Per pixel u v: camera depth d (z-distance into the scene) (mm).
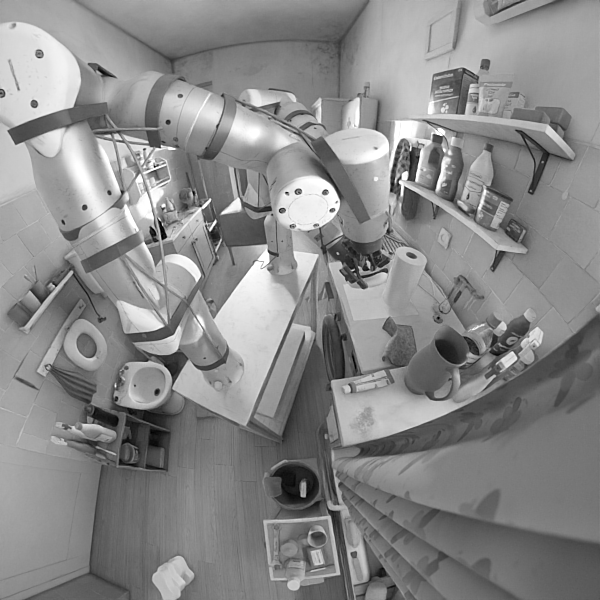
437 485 79
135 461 683
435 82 391
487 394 116
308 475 860
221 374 548
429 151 606
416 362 432
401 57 548
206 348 452
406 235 1197
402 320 748
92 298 821
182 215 1786
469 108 337
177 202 1946
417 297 836
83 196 112
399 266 661
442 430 246
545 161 230
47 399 389
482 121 271
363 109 1037
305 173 221
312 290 1260
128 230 192
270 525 492
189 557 476
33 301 362
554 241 288
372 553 525
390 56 617
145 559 374
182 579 324
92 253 153
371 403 467
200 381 594
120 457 615
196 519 679
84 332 705
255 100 365
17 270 296
